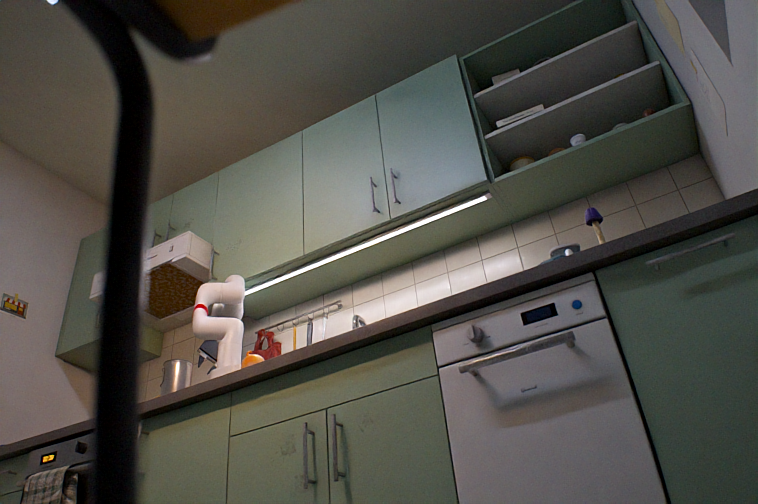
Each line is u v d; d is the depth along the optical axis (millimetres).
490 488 1321
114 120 2993
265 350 2571
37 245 2992
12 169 3009
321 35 2717
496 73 2592
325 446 1591
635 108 2197
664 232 1387
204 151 3240
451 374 1503
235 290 2267
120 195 276
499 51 2497
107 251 264
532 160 2266
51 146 3084
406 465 1455
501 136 2242
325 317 2472
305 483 1516
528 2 2691
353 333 1680
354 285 2569
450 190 2147
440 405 1489
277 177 2680
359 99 3051
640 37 2222
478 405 1429
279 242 2458
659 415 1237
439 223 2275
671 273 1372
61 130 3004
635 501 1167
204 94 2922
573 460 1266
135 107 301
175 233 2847
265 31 2669
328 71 2886
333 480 1530
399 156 2364
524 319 1475
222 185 2856
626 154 2057
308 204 2487
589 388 1324
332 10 2618
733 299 1276
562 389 1352
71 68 2707
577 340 1391
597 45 2233
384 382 1600
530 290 1525
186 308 2857
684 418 1210
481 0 2657
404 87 2559
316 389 1697
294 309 2671
